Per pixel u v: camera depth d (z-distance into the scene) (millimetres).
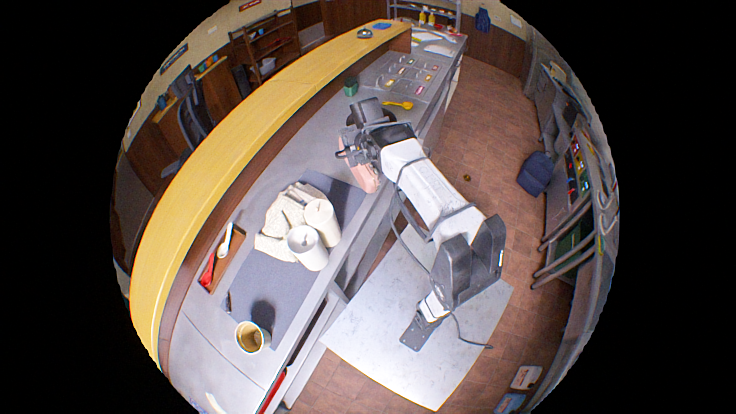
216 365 524
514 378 1039
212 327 590
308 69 753
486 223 256
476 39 2673
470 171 1864
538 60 1743
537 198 1710
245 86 2497
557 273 1045
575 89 1396
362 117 424
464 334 595
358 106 415
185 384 436
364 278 1370
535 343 1150
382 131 381
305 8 3796
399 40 1253
